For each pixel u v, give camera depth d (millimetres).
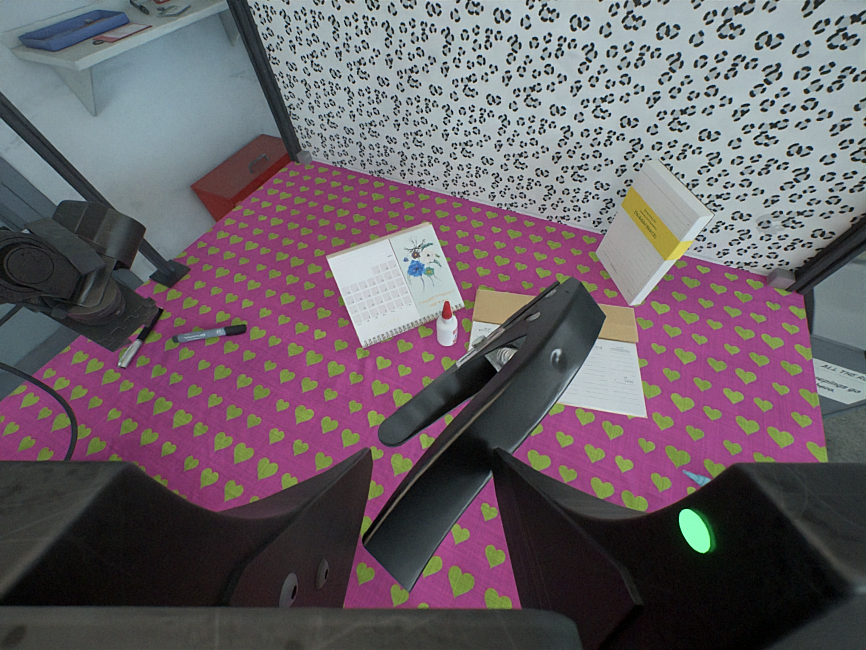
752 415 529
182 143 1326
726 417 529
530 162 713
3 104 462
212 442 540
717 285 674
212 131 1413
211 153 1439
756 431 516
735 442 508
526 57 576
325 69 753
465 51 609
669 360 587
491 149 728
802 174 537
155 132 1233
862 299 923
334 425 547
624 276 656
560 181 716
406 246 652
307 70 774
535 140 674
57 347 1332
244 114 1514
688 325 625
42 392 602
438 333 595
